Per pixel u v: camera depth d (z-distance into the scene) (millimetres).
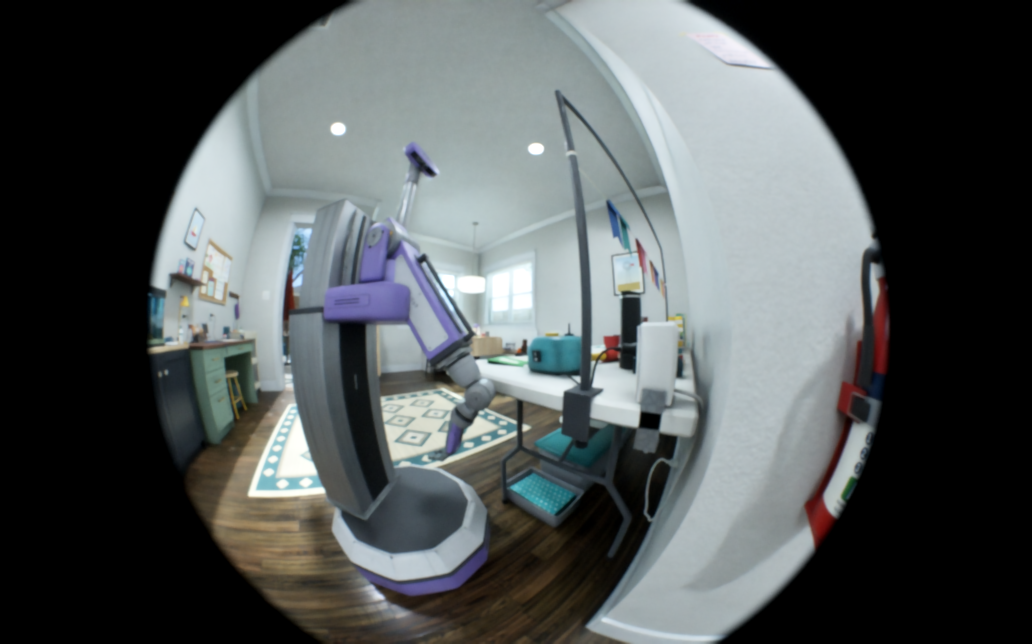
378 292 388
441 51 520
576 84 927
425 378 3496
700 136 123
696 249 431
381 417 625
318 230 399
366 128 1137
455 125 1453
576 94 1048
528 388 462
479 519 526
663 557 137
